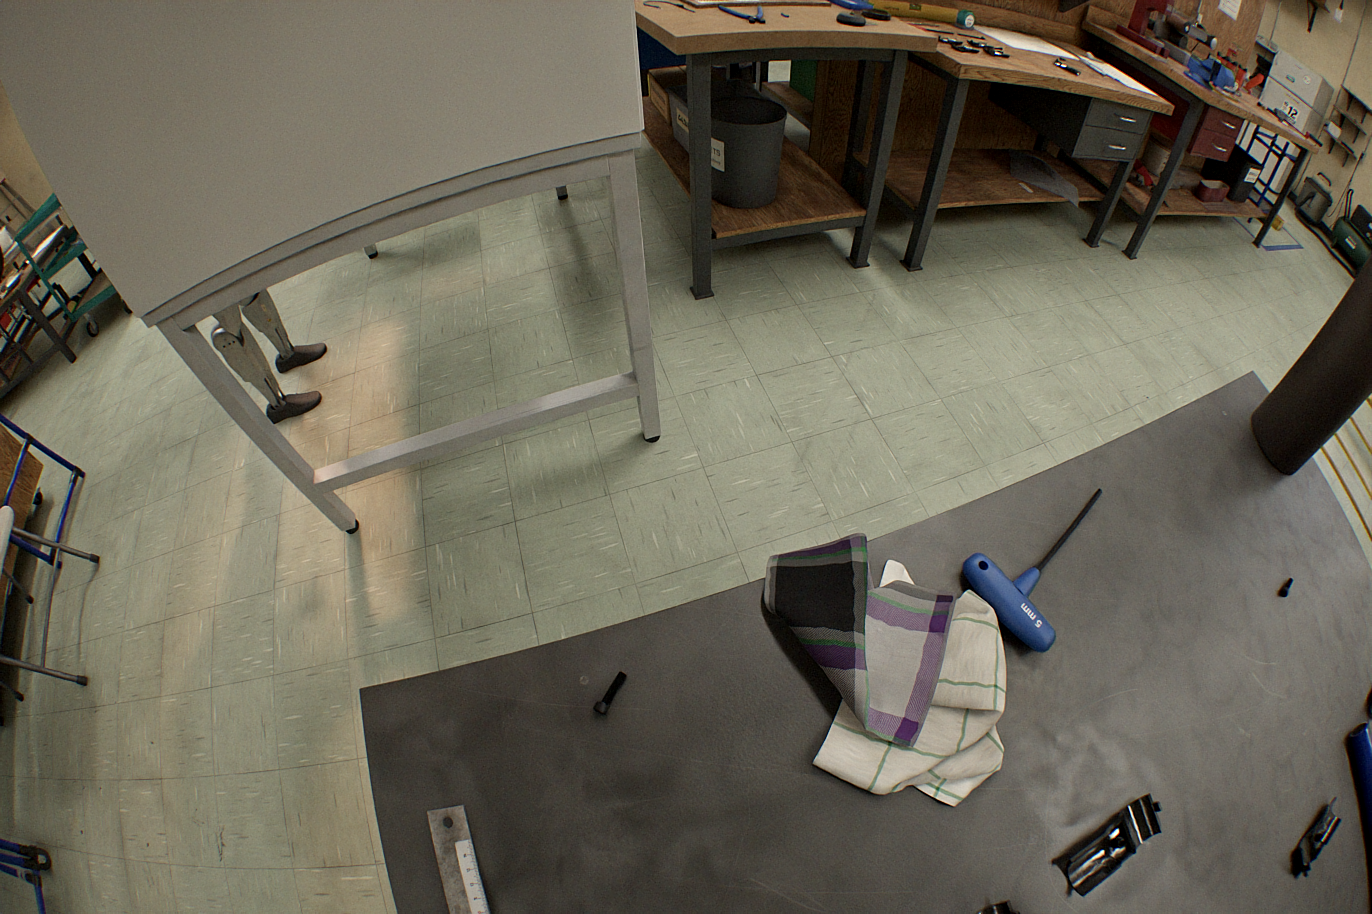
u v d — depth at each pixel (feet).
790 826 0.980
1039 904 0.804
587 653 1.206
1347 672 0.869
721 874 0.932
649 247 5.936
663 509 4.134
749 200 4.981
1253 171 5.713
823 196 5.207
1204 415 1.505
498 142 2.160
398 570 3.915
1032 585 1.180
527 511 4.166
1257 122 3.850
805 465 4.295
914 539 1.323
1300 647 0.979
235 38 1.274
